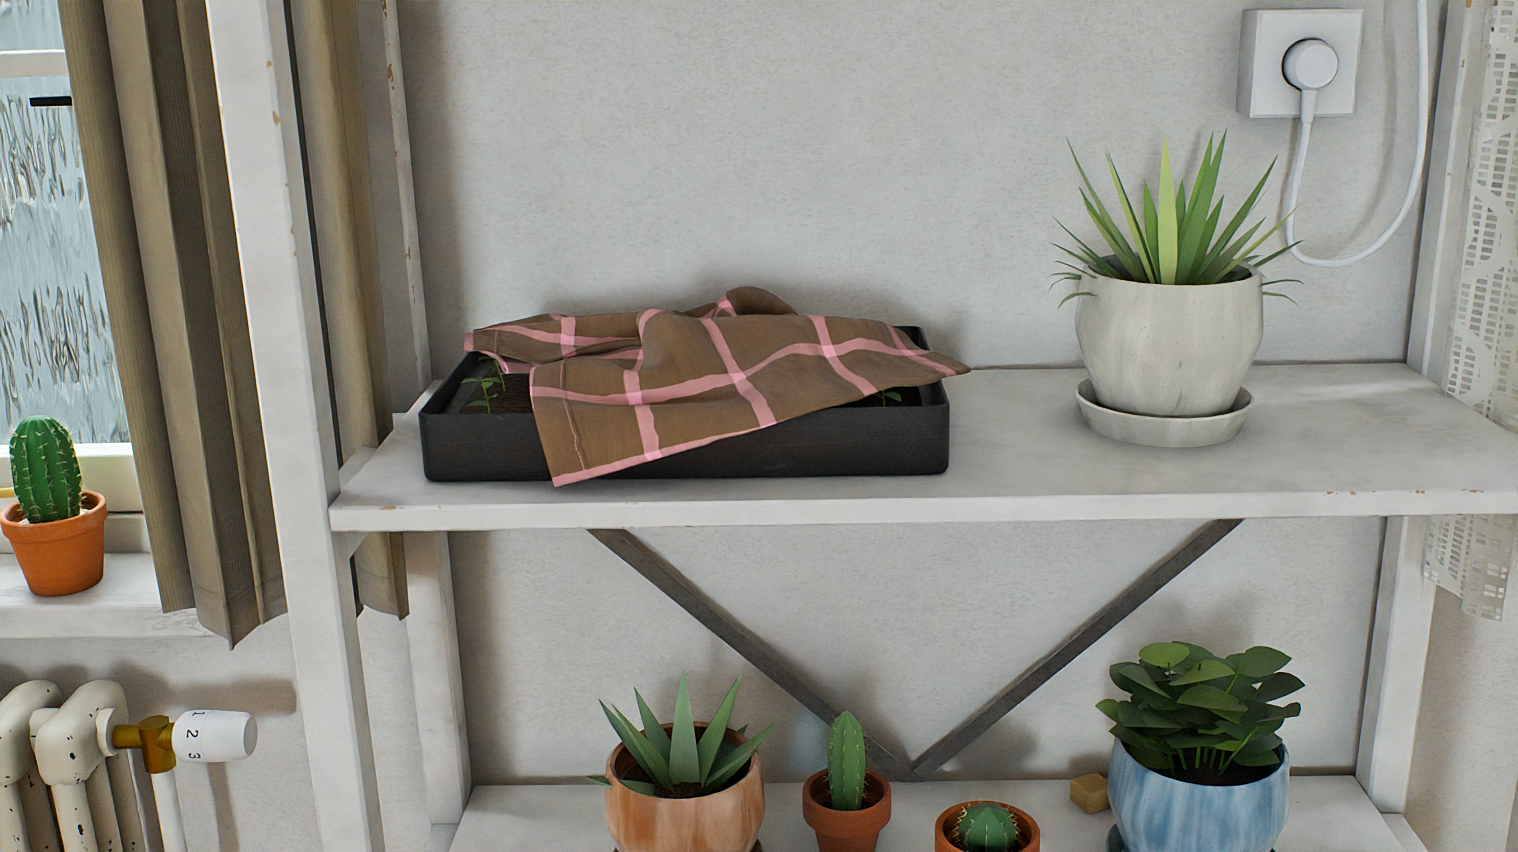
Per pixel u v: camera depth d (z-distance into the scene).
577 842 1.253
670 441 0.938
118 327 1.099
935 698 1.331
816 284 1.211
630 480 0.973
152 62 1.024
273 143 0.864
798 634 1.313
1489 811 1.358
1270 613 1.298
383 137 1.123
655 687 1.332
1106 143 1.170
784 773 1.358
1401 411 1.076
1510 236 1.052
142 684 1.342
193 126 1.023
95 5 1.044
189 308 1.084
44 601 1.273
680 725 1.178
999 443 1.028
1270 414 1.077
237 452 1.100
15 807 1.230
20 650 1.333
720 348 1.010
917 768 1.330
